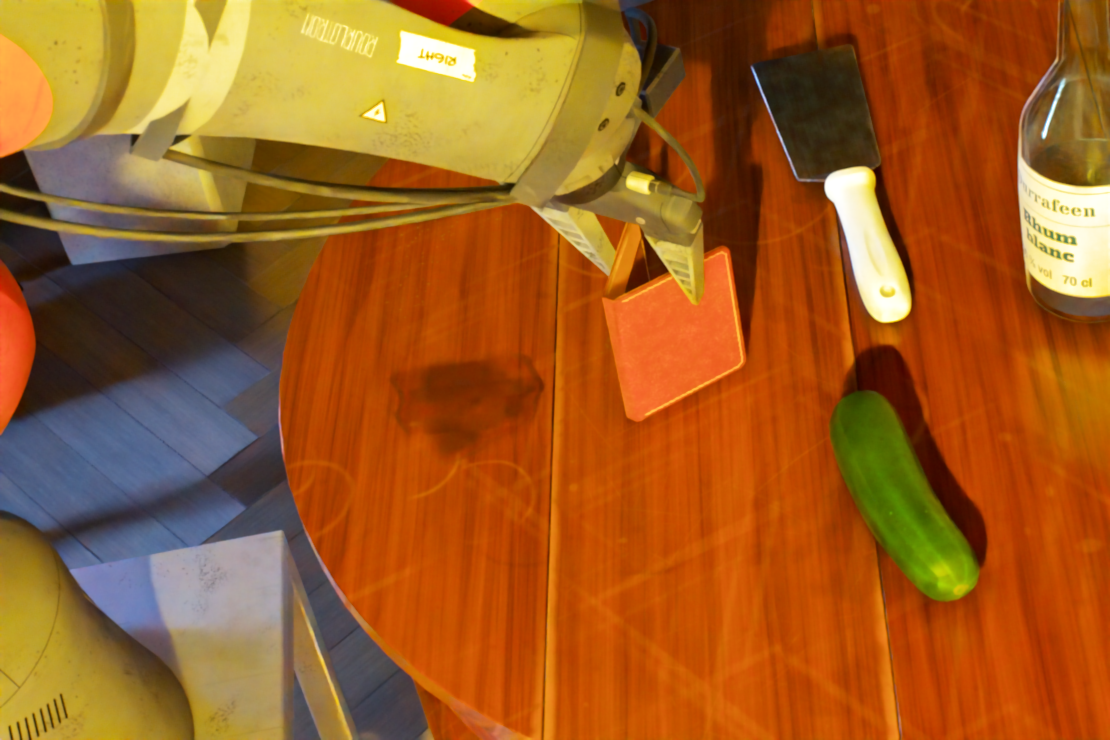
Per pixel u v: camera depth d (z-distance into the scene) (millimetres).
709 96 1654
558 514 1352
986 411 1355
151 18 950
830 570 1280
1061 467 1309
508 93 1045
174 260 2814
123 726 1396
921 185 1531
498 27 1066
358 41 1009
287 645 1537
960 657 1216
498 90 1042
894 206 1519
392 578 1335
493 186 1110
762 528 1314
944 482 1316
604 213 1277
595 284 1511
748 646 1248
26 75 907
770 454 1359
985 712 1185
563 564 1320
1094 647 1205
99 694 1380
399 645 1294
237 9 976
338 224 1128
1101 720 1168
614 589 1298
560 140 1073
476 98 1039
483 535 1349
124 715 1399
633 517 1339
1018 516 1286
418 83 1025
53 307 2784
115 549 2433
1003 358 1388
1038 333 1399
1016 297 1428
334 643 2272
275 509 2437
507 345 1479
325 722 1713
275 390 2589
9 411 1268
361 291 1550
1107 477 1297
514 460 1395
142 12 946
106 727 1382
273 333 2669
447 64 1027
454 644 1287
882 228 1466
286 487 2460
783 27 1706
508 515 1359
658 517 1335
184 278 2782
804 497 1327
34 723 1334
